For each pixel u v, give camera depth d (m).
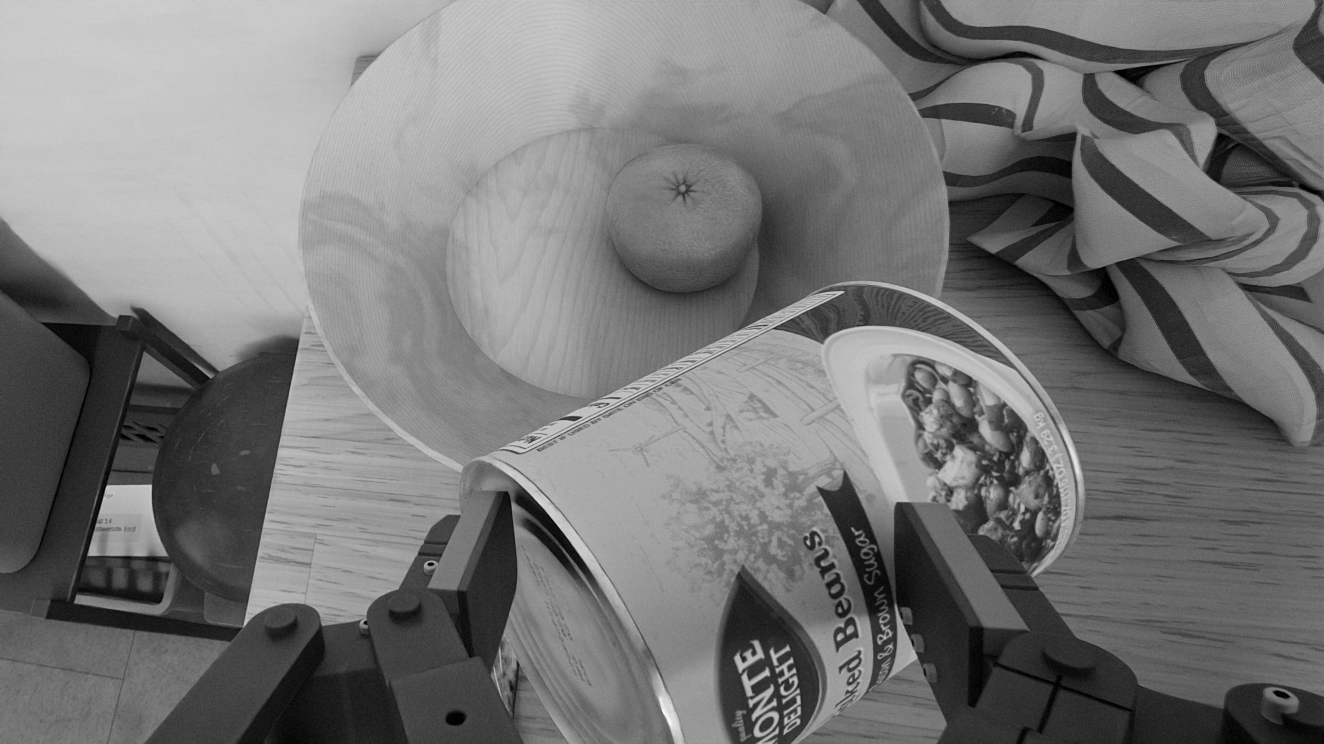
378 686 0.119
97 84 0.530
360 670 0.119
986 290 0.334
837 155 0.330
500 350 0.360
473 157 0.400
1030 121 0.314
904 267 0.290
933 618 0.121
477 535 0.144
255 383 0.828
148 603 1.103
